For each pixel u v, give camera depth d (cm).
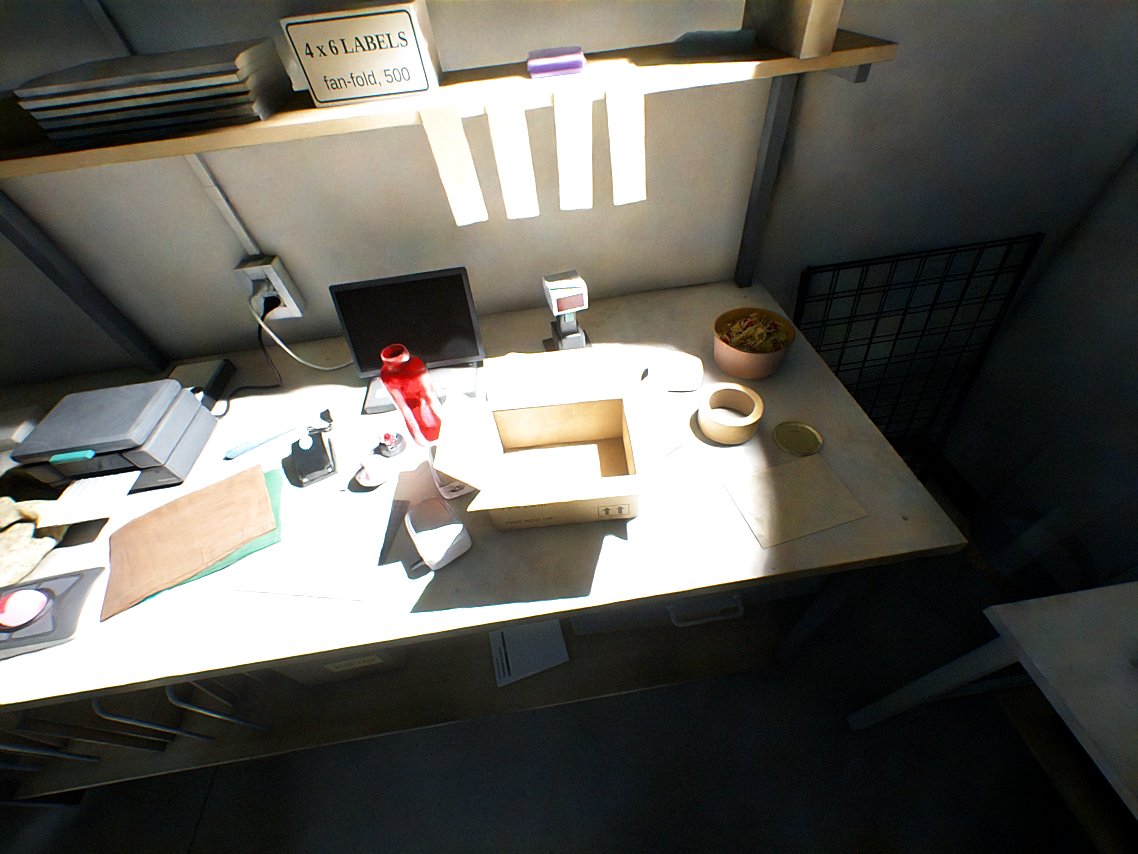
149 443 74.3
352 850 113.0
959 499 161.2
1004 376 138.5
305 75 58.0
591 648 122.7
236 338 105.8
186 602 65.2
